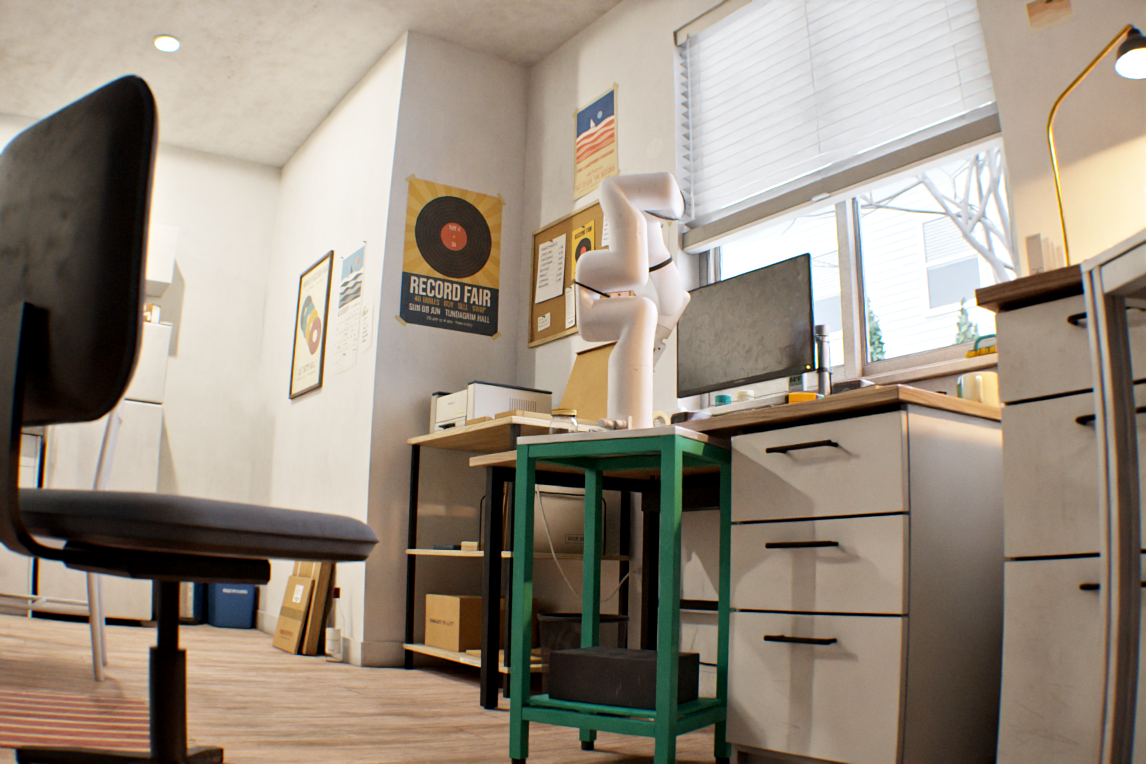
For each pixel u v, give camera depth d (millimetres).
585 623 2063
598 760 1890
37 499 1003
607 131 3634
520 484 1907
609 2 3690
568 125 3897
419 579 3574
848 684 1517
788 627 1656
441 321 3803
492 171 4059
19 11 3442
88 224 921
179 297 4934
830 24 2753
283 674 2963
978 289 1470
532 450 1906
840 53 2700
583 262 1999
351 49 4064
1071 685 1235
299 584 3784
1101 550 988
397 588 3514
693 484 2841
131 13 3601
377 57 4146
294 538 1073
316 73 4276
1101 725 934
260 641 3976
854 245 2686
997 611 1632
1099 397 1016
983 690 1576
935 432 1570
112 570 1020
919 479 1521
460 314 3859
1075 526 1283
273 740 1874
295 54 4084
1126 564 950
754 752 1695
